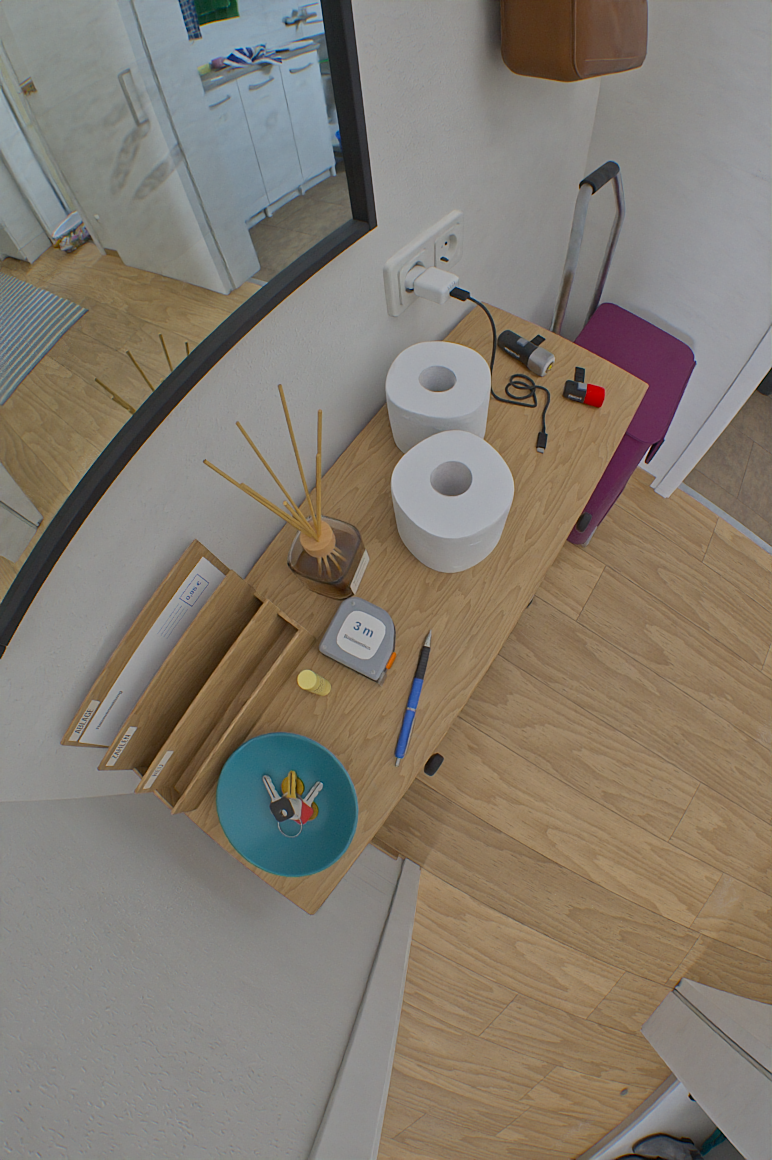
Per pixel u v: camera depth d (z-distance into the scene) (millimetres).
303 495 588
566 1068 888
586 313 1043
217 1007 281
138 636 395
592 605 1334
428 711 491
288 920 521
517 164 505
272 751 458
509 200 558
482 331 643
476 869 1130
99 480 277
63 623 327
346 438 602
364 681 503
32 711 326
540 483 564
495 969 1030
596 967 1010
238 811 438
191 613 449
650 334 878
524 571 532
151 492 356
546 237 758
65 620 328
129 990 233
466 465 467
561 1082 867
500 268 681
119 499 327
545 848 1138
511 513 554
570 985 997
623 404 598
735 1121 353
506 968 1030
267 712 495
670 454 1267
